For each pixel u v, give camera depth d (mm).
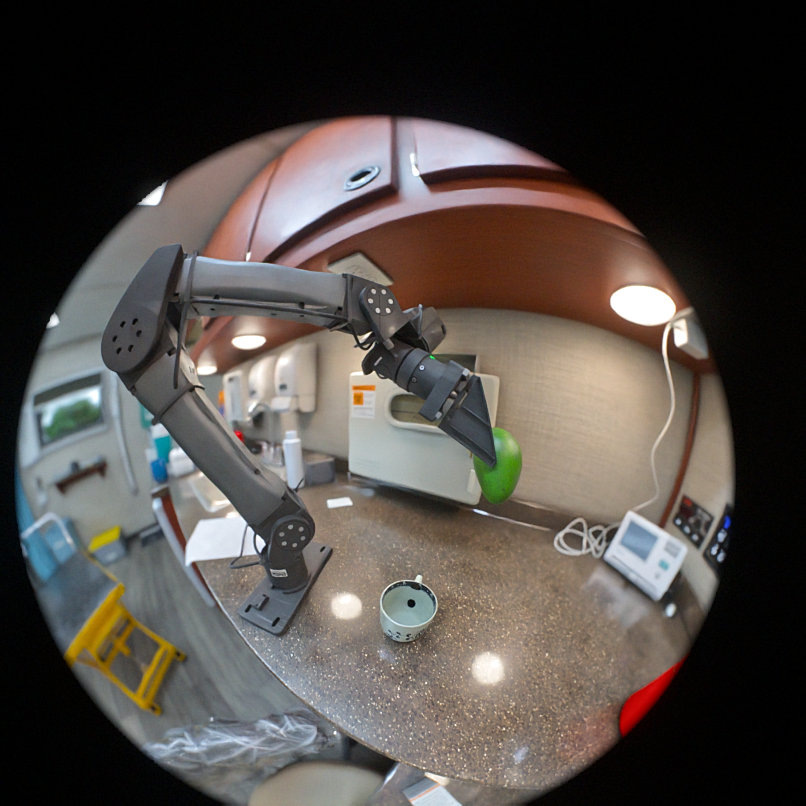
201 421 137
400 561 333
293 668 152
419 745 77
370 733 92
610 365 210
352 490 589
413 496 564
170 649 447
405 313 194
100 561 660
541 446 371
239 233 228
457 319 377
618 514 274
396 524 438
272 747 83
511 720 79
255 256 225
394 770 89
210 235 330
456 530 415
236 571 274
